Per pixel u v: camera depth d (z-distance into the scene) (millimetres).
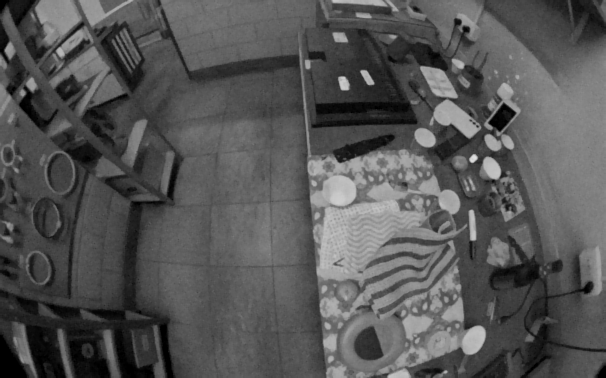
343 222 488
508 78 573
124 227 1123
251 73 1991
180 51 1661
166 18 1309
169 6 1196
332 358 367
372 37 793
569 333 185
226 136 1634
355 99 609
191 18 1367
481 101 726
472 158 595
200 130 1674
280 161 1523
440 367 327
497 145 549
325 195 498
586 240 249
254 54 1841
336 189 542
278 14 1501
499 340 327
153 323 871
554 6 212
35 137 410
